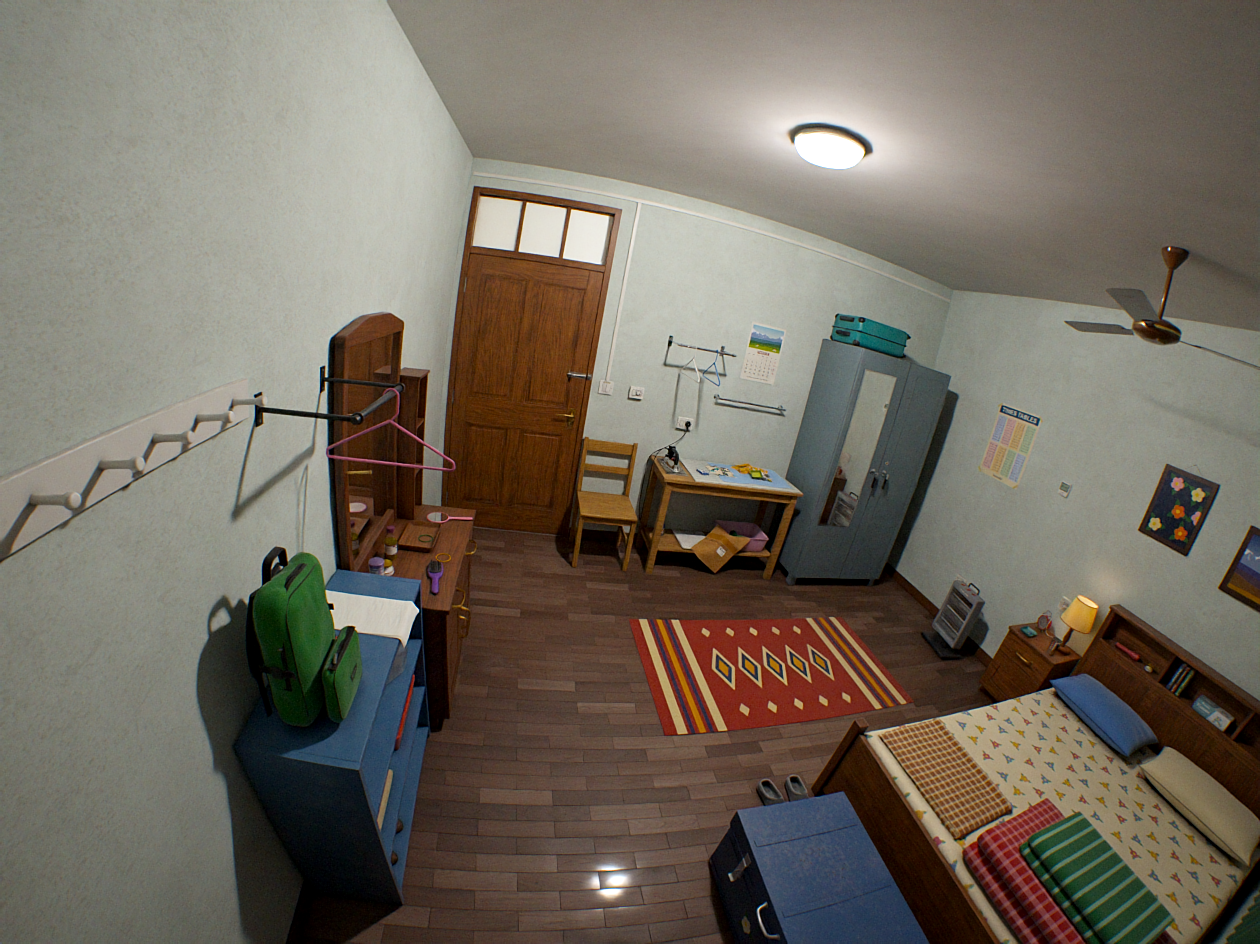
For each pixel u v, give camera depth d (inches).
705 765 79.53
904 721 94.70
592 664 101.30
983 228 76.72
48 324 13.90
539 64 54.95
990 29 26.50
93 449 17.58
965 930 37.93
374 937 40.58
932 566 147.10
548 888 53.23
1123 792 52.56
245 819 32.29
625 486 151.56
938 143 51.44
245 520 36.51
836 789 69.84
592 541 154.85
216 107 21.27
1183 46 17.56
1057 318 104.01
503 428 138.50
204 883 24.12
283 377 41.12
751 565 158.28
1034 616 104.85
